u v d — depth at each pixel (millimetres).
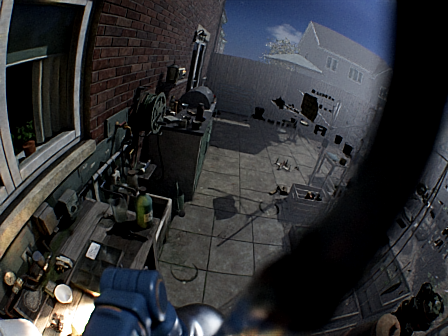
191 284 1584
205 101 2899
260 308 72
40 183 658
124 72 1291
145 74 1689
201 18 3039
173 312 344
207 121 2485
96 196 1254
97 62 912
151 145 2238
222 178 3148
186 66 3172
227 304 1459
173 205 2244
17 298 349
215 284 1628
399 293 1165
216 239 2110
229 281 1680
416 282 1498
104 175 1344
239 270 1808
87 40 783
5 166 440
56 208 789
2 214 418
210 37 4680
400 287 1251
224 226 2302
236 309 94
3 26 201
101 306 200
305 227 74
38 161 675
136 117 1612
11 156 474
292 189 2796
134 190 1468
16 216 459
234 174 3312
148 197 953
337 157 3694
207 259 1864
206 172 3209
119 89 1307
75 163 922
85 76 904
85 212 973
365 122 6228
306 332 60
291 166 3962
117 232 933
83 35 716
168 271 1651
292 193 2767
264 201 2840
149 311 257
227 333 100
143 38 1366
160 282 321
